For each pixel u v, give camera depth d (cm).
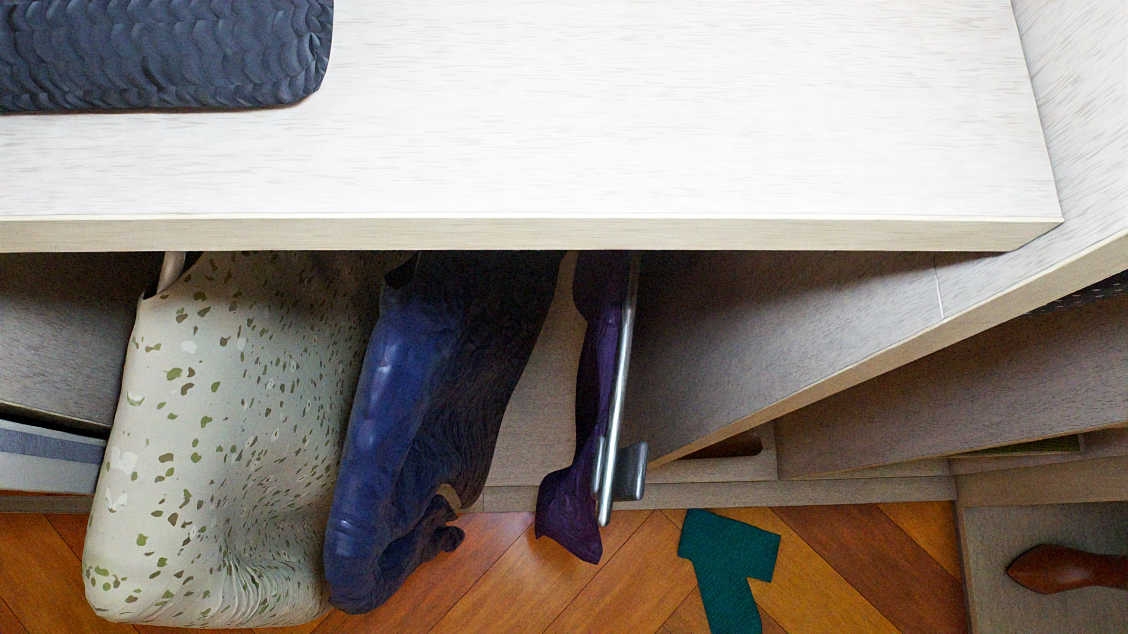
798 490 114.5
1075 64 14.3
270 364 39.5
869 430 82.2
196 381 33.0
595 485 25.9
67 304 34.3
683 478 112.5
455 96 14.6
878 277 23.1
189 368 32.4
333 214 13.8
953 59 15.5
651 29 15.3
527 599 115.0
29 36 12.1
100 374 37.1
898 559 119.4
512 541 117.3
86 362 35.8
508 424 113.5
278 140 14.2
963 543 113.6
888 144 14.8
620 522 119.0
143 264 41.5
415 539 48.8
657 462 68.4
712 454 113.0
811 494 114.4
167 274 30.9
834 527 120.3
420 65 14.8
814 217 14.3
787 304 31.5
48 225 13.8
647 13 15.4
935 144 14.9
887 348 22.5
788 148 14.7
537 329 87.5
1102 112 13.6
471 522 117.8
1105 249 13.9
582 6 15.4
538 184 14.2
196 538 35.7
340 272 45.9
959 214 14.5
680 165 14.4
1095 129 13.8
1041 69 15.3
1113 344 46.5
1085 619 110.0
